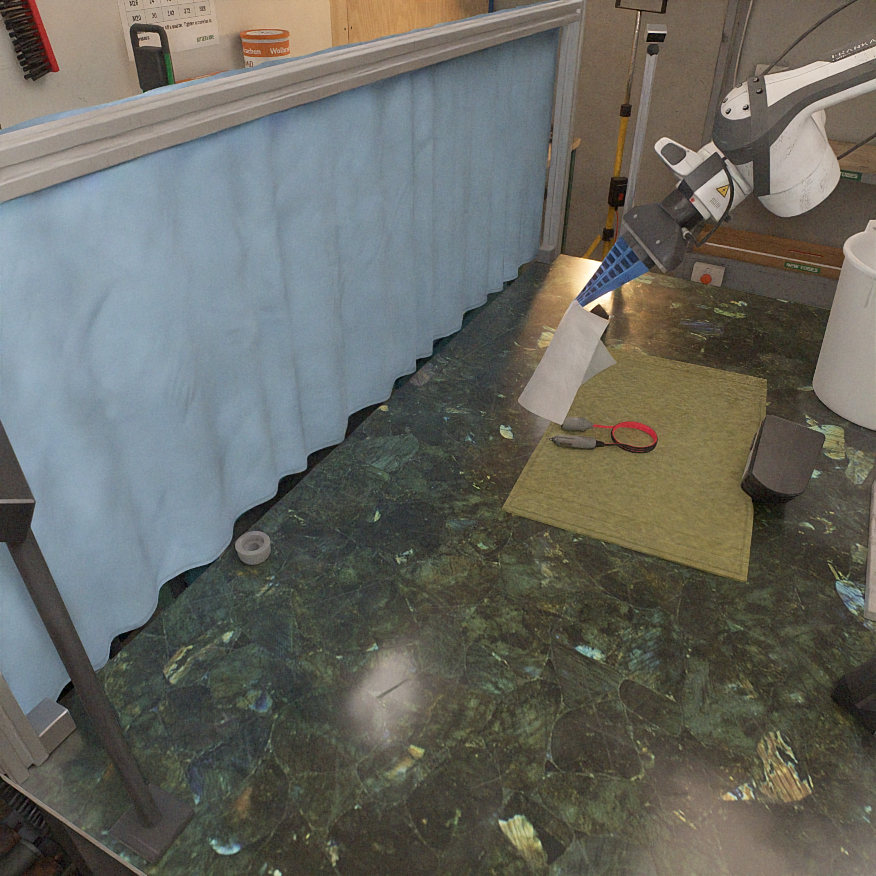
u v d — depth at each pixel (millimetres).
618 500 1140
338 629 935
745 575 1013
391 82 1113
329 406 1208
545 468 1202
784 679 879
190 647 908
